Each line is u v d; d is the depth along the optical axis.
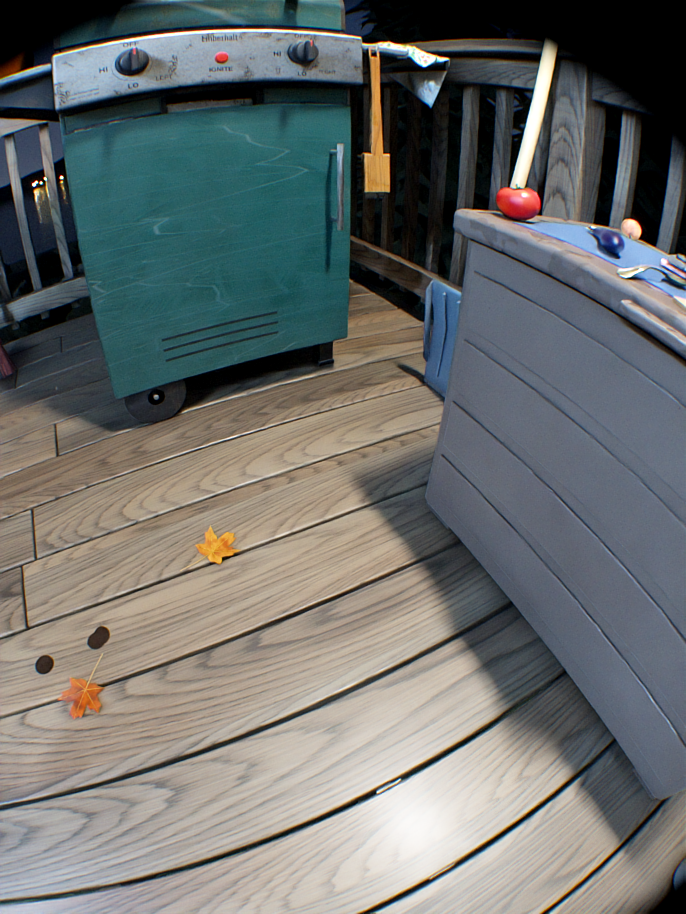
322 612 0.735
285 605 0.745
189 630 0.715
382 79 0.996
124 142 0.609
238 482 0.938
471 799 0.518
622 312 0.336
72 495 0.927
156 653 0.687
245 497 0.909
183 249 0.814
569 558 0.552
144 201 0.710
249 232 0.844
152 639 0.704
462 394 0.656
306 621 0.724
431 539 0.828
